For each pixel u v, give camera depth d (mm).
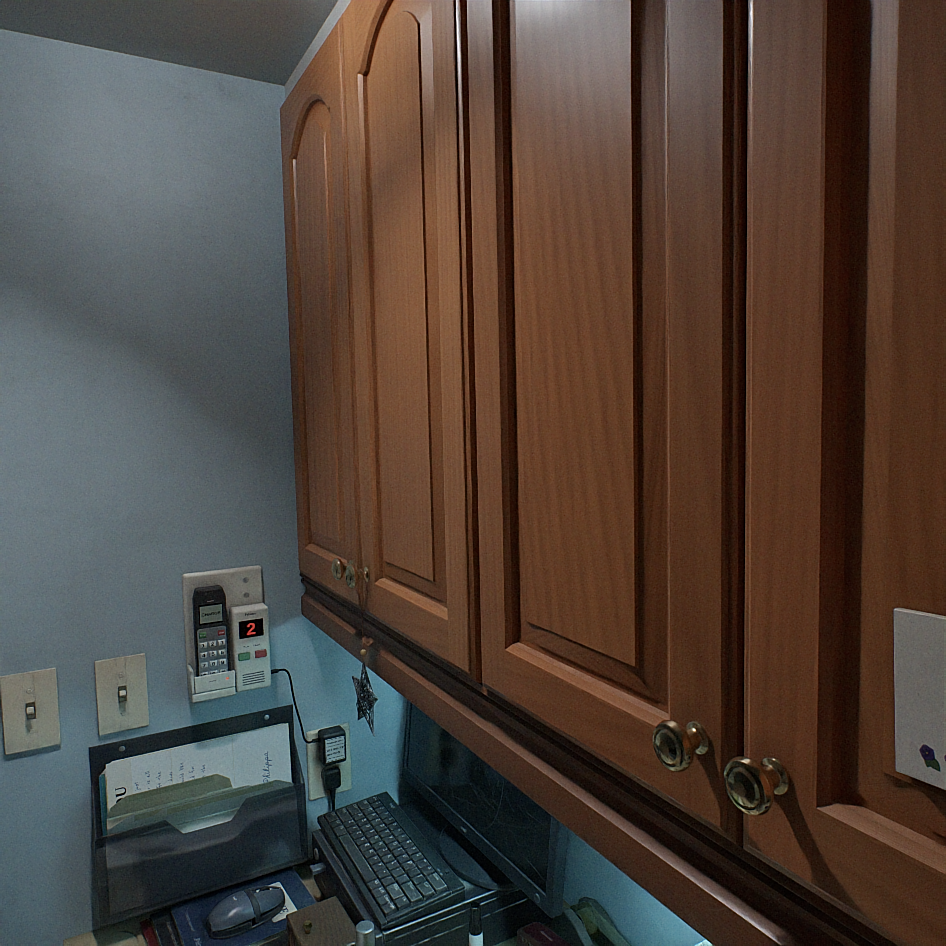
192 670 1115
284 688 1236
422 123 719
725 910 438
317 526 1103
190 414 1138
